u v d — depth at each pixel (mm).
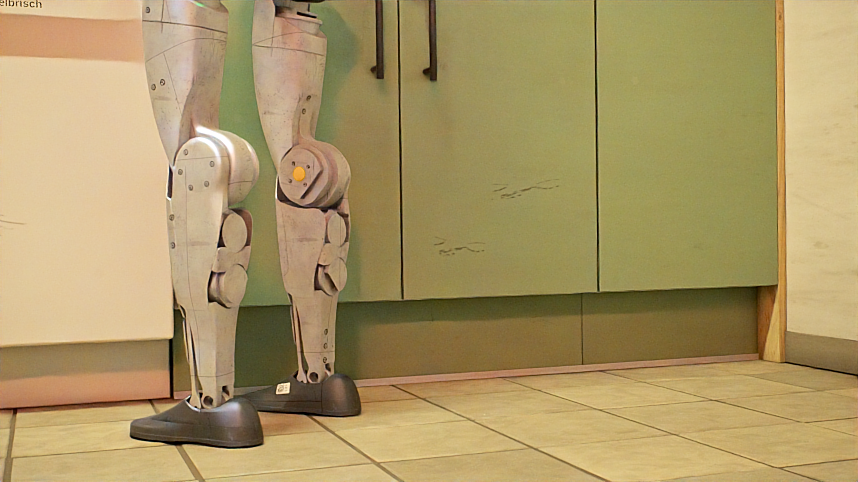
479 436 1400
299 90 1561
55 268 1599
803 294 2021
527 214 1873
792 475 1161
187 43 1351
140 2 1637
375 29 1774
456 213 1827
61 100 1599
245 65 1700
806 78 2002
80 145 1609
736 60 2019
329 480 1172
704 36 1994
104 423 1533
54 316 1599
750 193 2033
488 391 1770
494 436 1399
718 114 2006
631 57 1941
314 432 1448
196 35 1352
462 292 1832
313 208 1549
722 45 2008
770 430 1410
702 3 1992
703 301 2076
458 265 1829
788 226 2058
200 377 1371
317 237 1546
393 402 1677
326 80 1746
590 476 1176
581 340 1985
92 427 1502
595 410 1578
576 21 1902
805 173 2009
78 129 1608
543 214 1884
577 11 1902
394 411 1595
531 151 1874
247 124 1702
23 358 1663
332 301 1583
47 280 1595
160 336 1653
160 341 1735
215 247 1335
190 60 1354
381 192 1780
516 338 1940
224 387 1382
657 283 1965
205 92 1383
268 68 1572
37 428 1499
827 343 1952
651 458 1256
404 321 1866
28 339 1587
